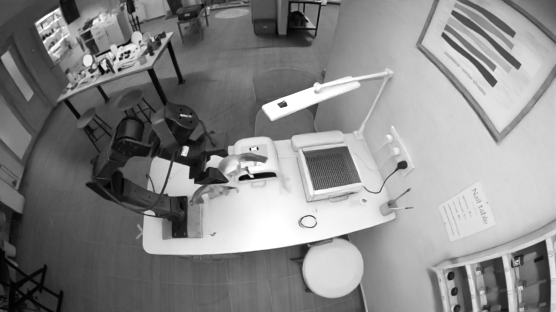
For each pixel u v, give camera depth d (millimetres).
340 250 912
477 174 387
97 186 342
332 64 1346
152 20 4494
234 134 1967
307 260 889
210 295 1127
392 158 834
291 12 3529
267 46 3073
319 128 1866
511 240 232
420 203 654
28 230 884
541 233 126
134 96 1626
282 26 3125
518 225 221
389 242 866
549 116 136
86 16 2553
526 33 136
